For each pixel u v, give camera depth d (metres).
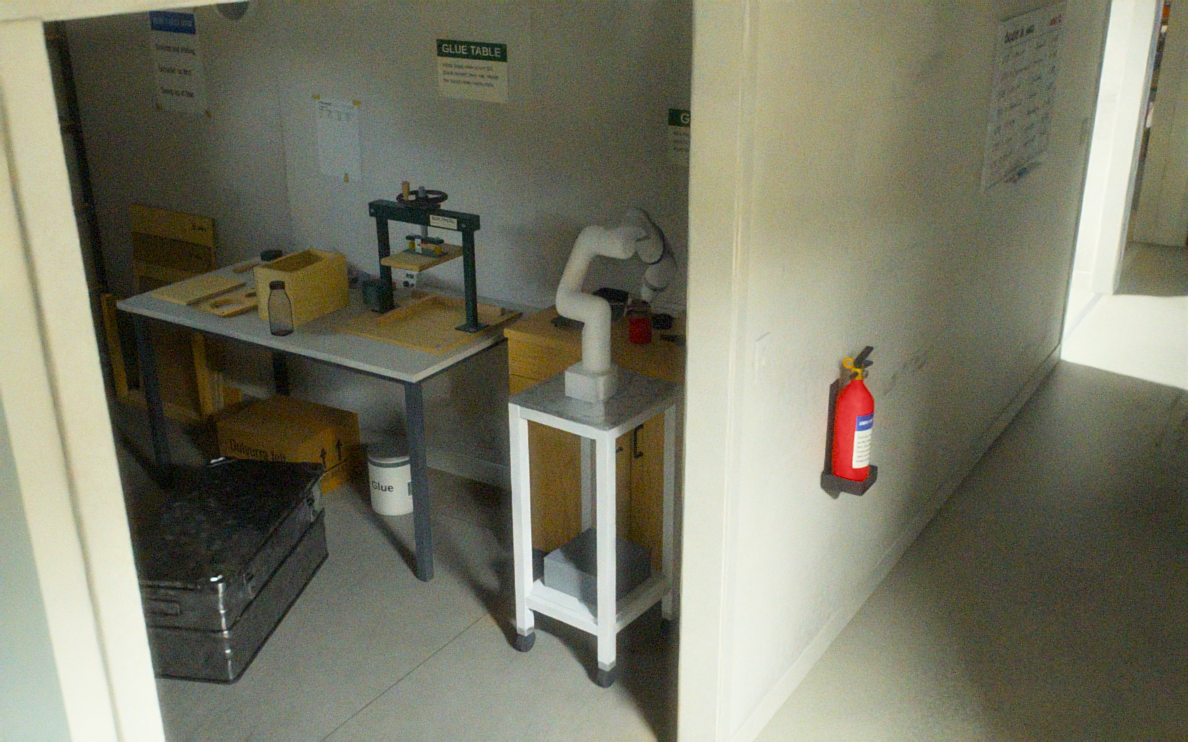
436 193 4.208
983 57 4.038
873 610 4.046
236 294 4.579
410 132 4.534
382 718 3.537
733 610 3.111
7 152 1.242
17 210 1.264
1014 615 4.015
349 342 4.153
